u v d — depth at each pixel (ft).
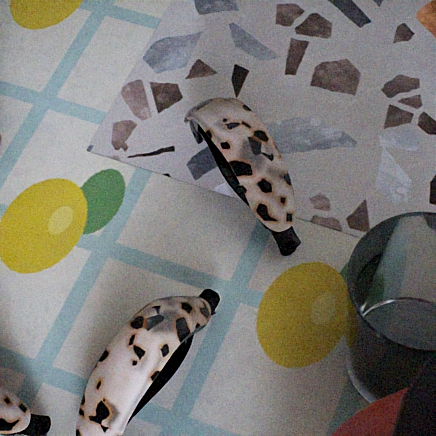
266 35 2.162
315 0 2.207
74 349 1.821
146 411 1.759
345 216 1.938
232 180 1.914
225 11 2.198
